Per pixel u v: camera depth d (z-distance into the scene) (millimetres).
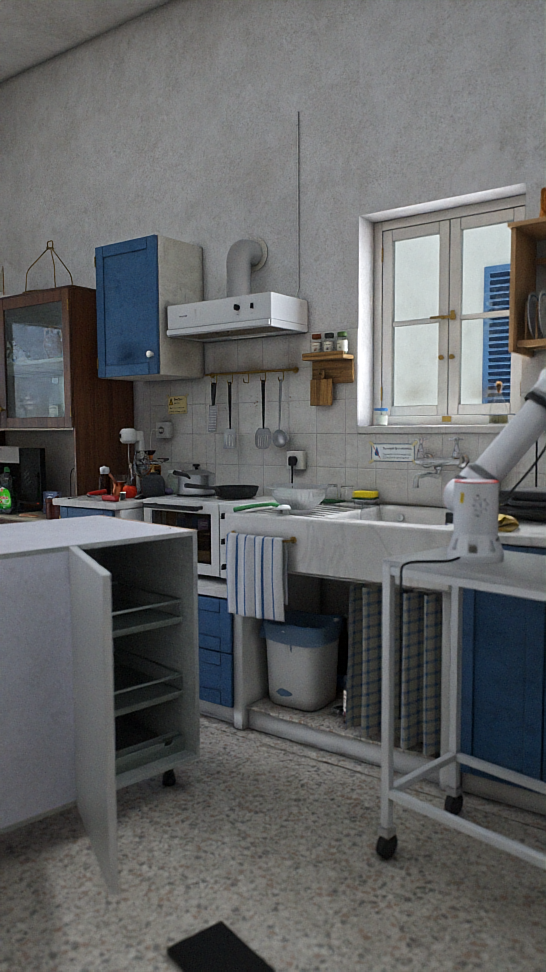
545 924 1782
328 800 2385
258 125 3391
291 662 2885
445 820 1899
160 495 3517
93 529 2407
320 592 3363
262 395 3411
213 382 3648
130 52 3832
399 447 3075
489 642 2296
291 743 2820
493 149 2770
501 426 2808
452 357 3035
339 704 2872
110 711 1685
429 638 2410
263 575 2686
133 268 3480
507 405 2941
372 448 3150
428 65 2895
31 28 3887
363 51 3055
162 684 2513
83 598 1882
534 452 2751
